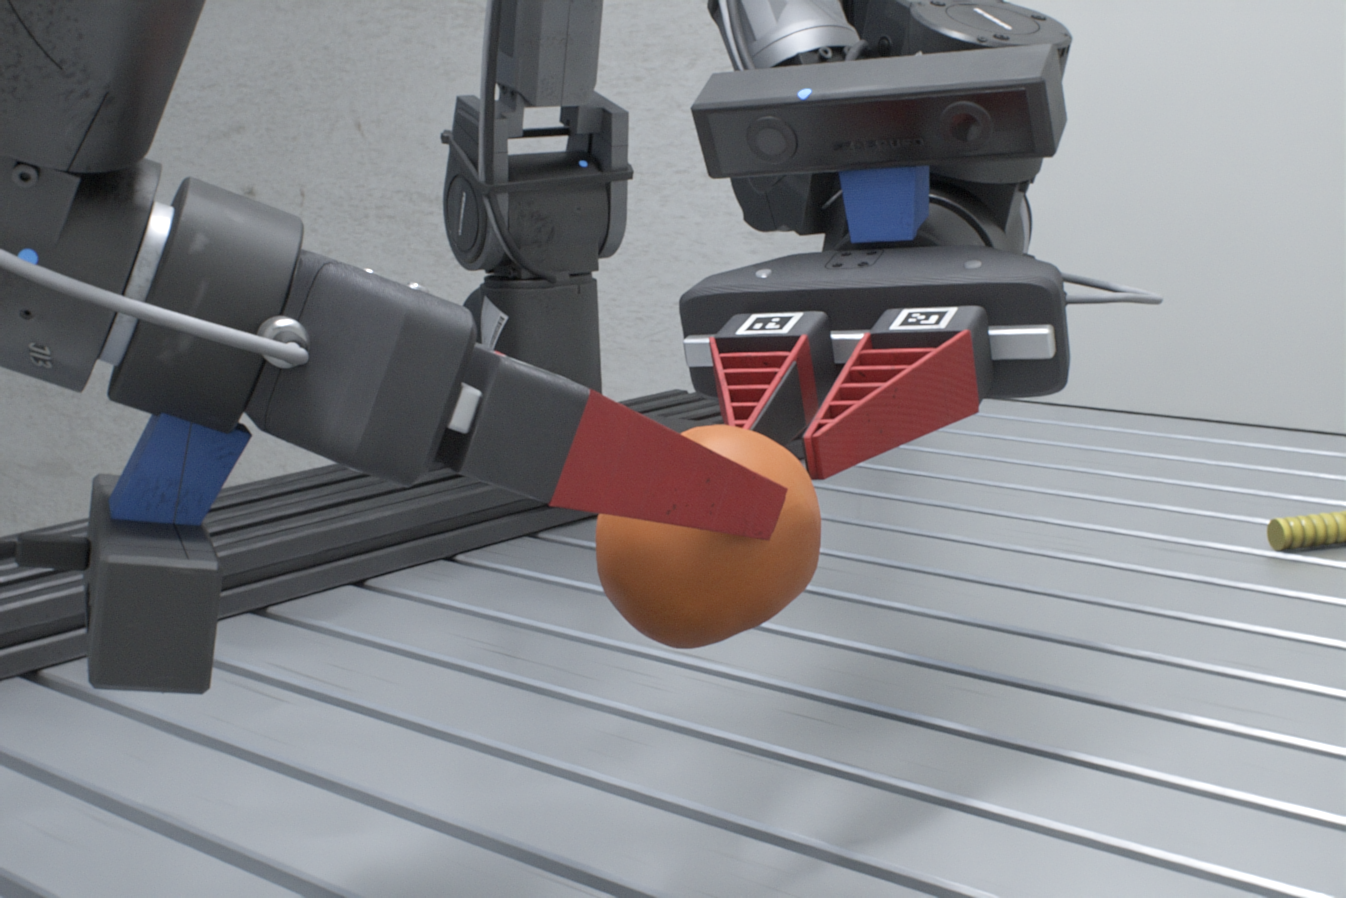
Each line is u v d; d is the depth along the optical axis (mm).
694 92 1581
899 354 603
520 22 980
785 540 500
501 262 1026
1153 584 855
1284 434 1165
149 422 484
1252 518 967
